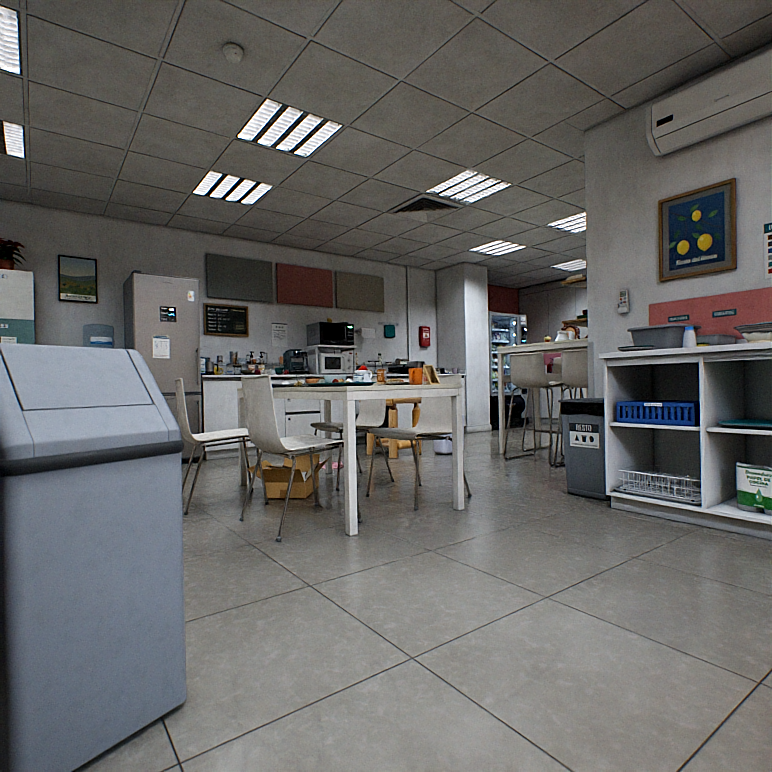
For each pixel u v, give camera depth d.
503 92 2.988
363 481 3.712
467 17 2.359
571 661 1.276
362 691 1.169
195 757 0.971
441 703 1.119
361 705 1.118
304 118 3.231
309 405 5.633
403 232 5.708
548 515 2.666
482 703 1.116
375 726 1.048
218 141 3.499
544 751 0.969
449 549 2.154
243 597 1.705
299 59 2.637
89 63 2.635
